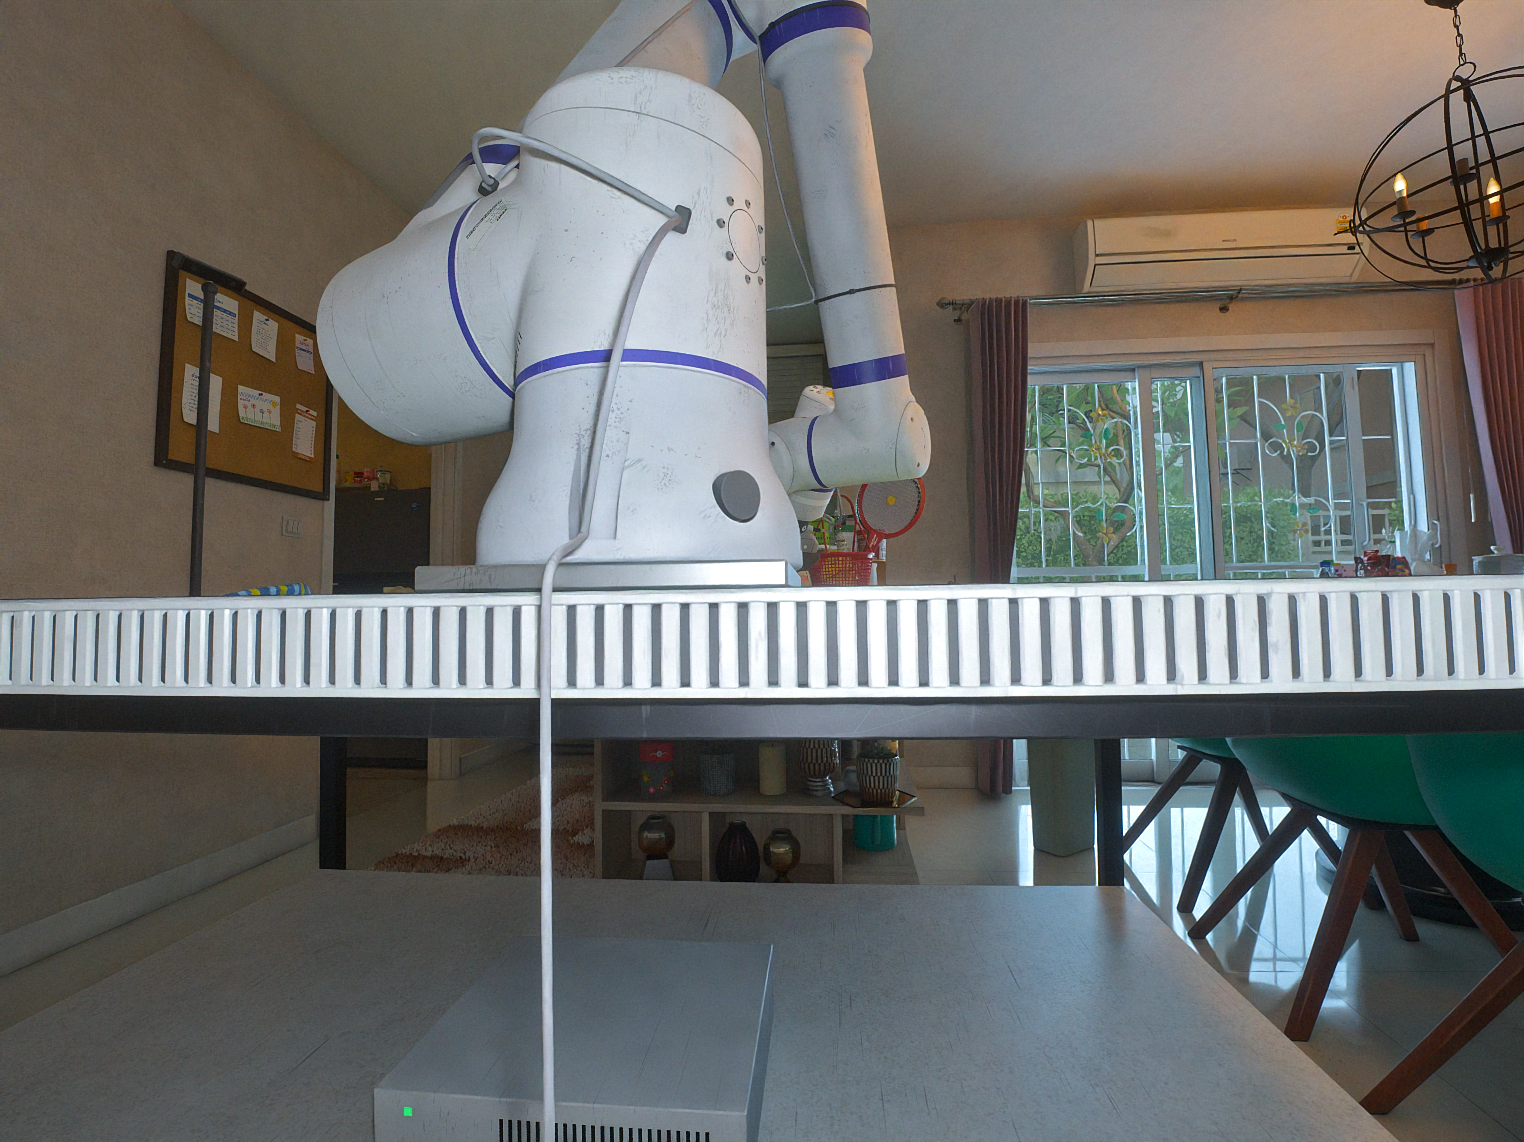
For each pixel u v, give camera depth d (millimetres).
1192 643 272
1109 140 2714
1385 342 3056
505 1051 777
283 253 2423
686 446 360
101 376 1791
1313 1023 1264
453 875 1582
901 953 1202
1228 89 2422
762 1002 875
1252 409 3135
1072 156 2817
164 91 1958
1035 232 3274
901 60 2305
